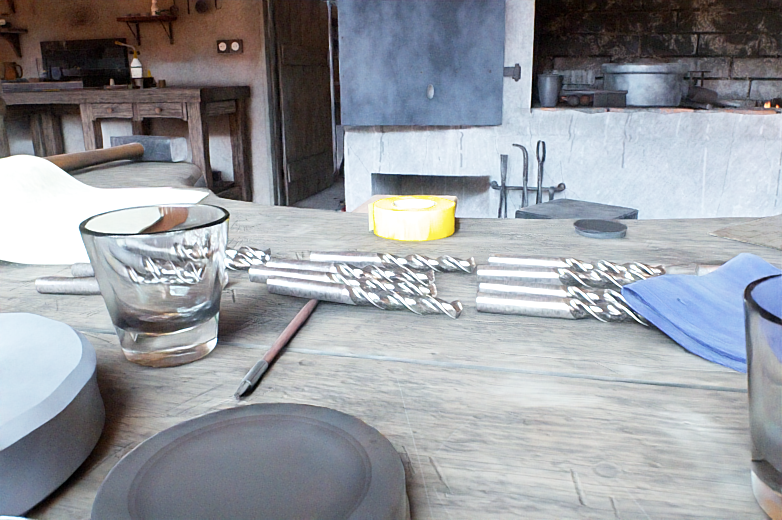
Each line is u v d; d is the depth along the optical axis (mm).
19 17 4438
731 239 461
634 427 218
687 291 305
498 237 471
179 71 4272
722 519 171
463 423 223
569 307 310
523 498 182
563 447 207
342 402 238
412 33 2123
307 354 277
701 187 2121
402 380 254
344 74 2182
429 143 2292
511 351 279
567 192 2226
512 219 528
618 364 265
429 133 2287
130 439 214
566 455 203
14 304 345
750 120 2033
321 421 197
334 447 184
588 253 429
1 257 415
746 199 2098
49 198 565
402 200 500
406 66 2156
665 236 470
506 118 2205
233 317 322
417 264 390
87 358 210
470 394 243
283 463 177
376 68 2167
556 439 212
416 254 430
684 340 279
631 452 203
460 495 184
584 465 197
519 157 2232
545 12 2919
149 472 173
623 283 353
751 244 448
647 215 2185
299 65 4555
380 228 473
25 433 169
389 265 393
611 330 300
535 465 197
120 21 4130
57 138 4546
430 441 212
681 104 2304
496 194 2286
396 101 2192
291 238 476
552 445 209
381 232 473
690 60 2826
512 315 320
